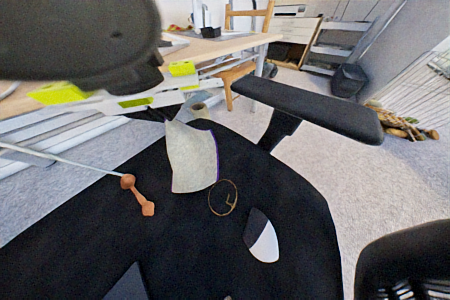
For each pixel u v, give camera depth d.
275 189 0.240
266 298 0.148
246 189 0.241
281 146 0.706
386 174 0.578
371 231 0.428
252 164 0.282
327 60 1.621
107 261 0.172
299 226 0.198
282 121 0.264
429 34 0.654
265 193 0.234
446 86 1.255
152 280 0.159
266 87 0.244
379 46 1.095
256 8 1.232
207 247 0.181
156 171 0.269
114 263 0.170
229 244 0.183
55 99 0.110
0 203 0.502
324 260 0.173
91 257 0.175
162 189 0.243
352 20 1.267
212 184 0.250
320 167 0.607
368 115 0.174
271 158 0.299
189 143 0.226
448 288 0.093
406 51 0.758
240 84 0.256
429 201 0.494
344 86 0.988
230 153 0.304
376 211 0.471
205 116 0.796
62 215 0.215
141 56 0.051
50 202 0.503
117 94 0.121
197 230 0.196
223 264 0.168
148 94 0.127
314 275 0.162
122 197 0.232
